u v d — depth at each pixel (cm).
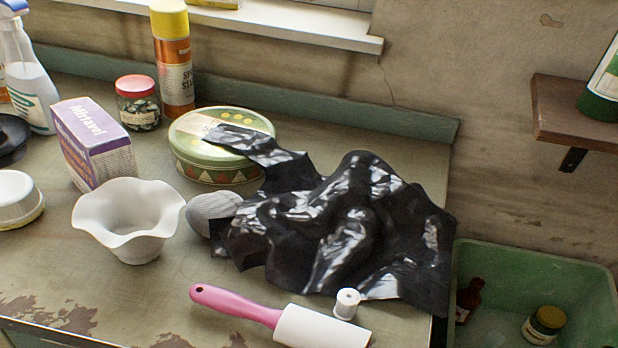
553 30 82.5
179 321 66.1
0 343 78.5
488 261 118.5
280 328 61.7
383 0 85.3
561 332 123.4
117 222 72.5
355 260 71.7
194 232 77.8
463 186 109.5
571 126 75.7
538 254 114.4
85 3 95.2
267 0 97.9
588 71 85.9
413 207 79.4
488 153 102.1
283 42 94.9
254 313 64.1
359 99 99.8
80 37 104.6
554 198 106.3
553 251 117.0
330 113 100.8
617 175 99.0
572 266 114.1
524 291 122.8
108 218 70.3
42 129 91.5
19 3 75.8
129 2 93.0
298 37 90.2
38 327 64.4
